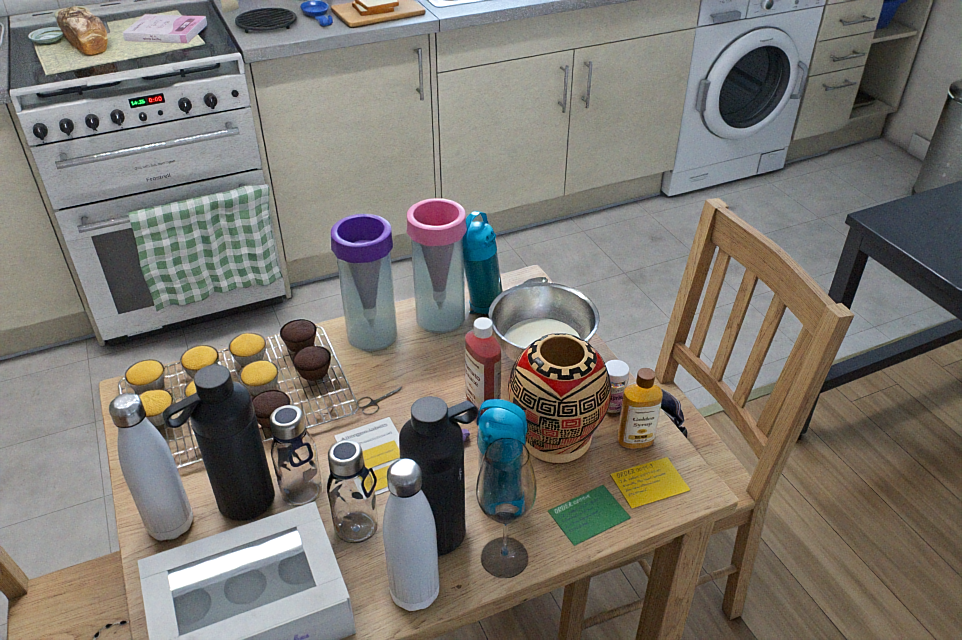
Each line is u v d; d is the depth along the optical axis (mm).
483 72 2720
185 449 1360
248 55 2335
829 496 2243
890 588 2023
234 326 2806
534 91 2844
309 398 1477
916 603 1991
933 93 3566
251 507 1252
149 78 2268
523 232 3249
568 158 3075
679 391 1910
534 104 2874
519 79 2791
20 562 2084
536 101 2871
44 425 2451
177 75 2315
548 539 1244
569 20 2738
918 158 3708
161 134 2313
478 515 1279
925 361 2664
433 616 1146
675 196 3458
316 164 2665
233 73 2324
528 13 2620
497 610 1265
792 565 2075
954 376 2609
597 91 2952
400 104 2664
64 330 2710
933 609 1978
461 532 1216
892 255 1872
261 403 1386
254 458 1207
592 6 2699
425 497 1052
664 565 1426
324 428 1420
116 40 2375
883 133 3867
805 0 3105
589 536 1246
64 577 1530
